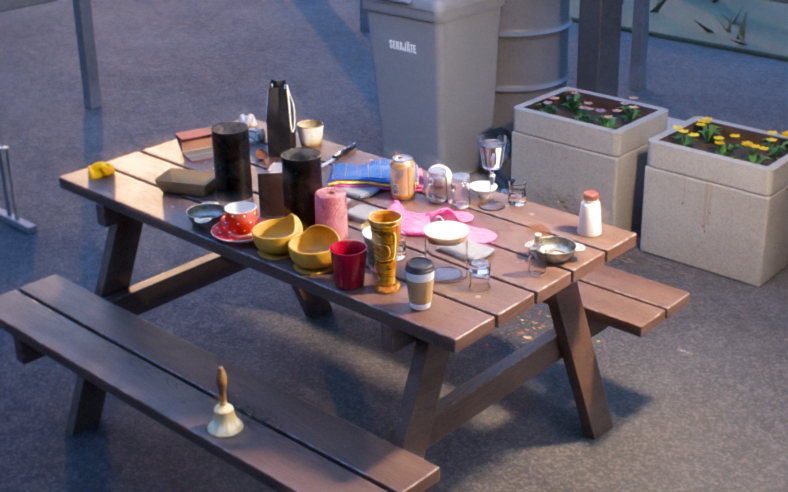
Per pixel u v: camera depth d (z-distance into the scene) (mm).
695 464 3258
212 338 3939
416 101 5125
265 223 2890
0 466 3236
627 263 4489
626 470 3234
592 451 3321
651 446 3342
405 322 2538
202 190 3183
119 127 6030
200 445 2641
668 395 3599
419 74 5053
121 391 2812
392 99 5219
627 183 4641
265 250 2812
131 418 3475
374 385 3659
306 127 3615
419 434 2681
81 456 3288
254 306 4159
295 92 6595
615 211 4621
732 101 6428
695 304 4168
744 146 4521
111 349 2995
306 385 3658
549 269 2768
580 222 2945
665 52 7394
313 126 3617
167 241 4685
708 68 7049
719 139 4598
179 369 2903
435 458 3291
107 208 3239
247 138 3118
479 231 2968
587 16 5178
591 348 3222
